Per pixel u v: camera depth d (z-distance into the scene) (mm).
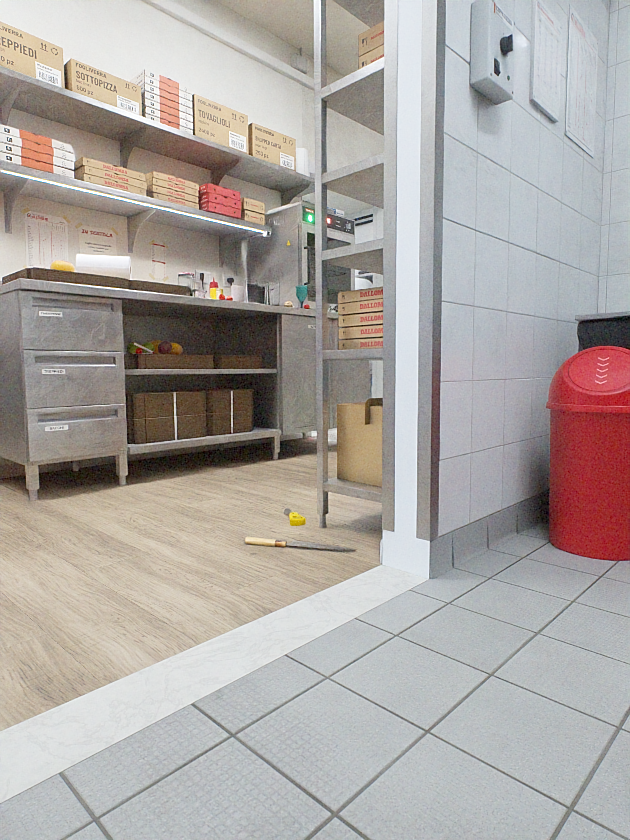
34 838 620
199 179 3427
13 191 2571
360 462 1772
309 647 1043
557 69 1739
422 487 1369
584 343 1829
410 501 1400
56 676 948
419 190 1317
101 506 2130
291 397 3190
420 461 1368
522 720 823
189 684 921
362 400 3672
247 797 678
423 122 1294
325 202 1731
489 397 1560
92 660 1000
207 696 887
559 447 1570
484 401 1539
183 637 1084
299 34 3791
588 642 1056
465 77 1362
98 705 865
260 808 661
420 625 1129
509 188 1574
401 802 669
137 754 755
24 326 2123
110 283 2379
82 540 1705
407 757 746
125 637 1085
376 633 1096
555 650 1026
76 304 2289
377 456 1718
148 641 1069
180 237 3354
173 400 2698
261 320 3206
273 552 1583
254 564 1487
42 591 1313
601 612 1184
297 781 704
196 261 3447
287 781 704
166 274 3299
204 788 693
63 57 2801
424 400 1347
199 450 3538
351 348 1796
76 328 2268
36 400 2171
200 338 3460
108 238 3025
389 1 1336
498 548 1607
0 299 2275
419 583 1348
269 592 1299
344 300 1801
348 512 2019
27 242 2727
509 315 1622
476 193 1438
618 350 1543
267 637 1081
